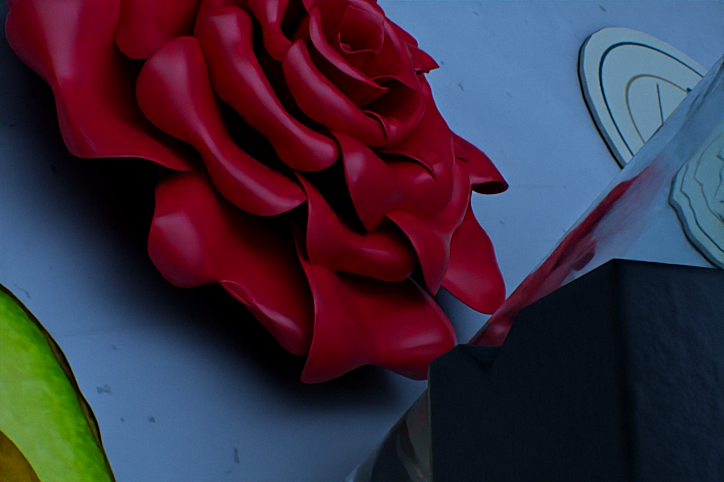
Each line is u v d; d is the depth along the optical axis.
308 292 0.343
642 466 0.061
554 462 0.065
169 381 0.330
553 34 0.516
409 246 0.356
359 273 0.350
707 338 0.064
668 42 0.565
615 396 0.062
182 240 0.324
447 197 0.365
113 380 0.321
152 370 0.329
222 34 0.341
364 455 0.351
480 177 0.398
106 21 0.341
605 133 0.495
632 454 0.061
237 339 0.349
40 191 0.339
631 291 0.063
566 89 0.500
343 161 0.340
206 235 0.328
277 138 0.342
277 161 0.359
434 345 0.357
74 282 0.330
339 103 0.345
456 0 0.492
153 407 0.323
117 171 0.357
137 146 0.327
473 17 0.492
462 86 0.464
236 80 0.339
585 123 0.495
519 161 0.459
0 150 0.339
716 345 0.064
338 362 0.336
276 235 0.352
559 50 0.512
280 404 0.345
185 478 0.317
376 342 0.347
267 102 0.339
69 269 0.331
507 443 0.068
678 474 0.061
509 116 0.470
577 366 0.064
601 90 0.509
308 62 0.345
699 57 0.573
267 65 0.357
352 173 0.340
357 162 0.341
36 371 0.260
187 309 0.345
